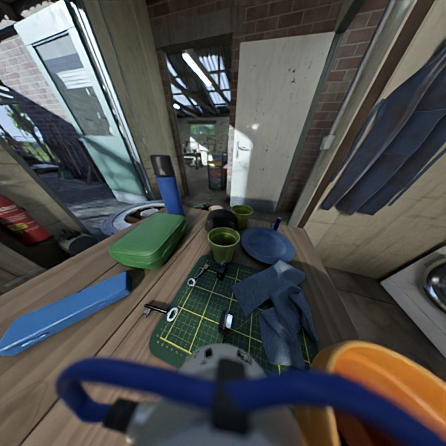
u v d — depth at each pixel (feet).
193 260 1.098
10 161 2.647
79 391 0.178
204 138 24.598
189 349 0.604
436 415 0.314
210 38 4.509
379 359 0.369
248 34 4.174
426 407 0.325
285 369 0.561
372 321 2.673
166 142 6.621
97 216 6.061
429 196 2.218
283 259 1.086
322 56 3.666
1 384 0.502
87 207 6.865
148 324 0.690
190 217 1.783
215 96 17.978
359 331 2.510
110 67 3.878
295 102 4.360
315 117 4.815
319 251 3.668
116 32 3.849
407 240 2.752
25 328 0.590
